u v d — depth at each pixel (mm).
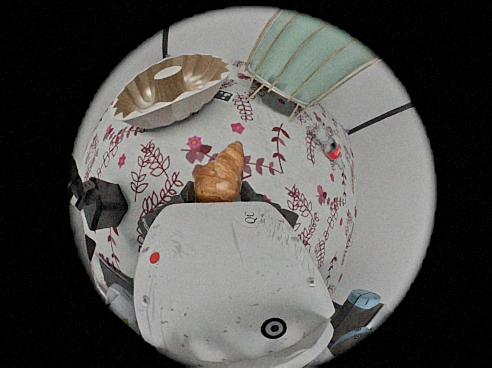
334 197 287
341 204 302
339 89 239
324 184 272
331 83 110
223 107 195
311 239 235
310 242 233
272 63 107
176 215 61
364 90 156
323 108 371
